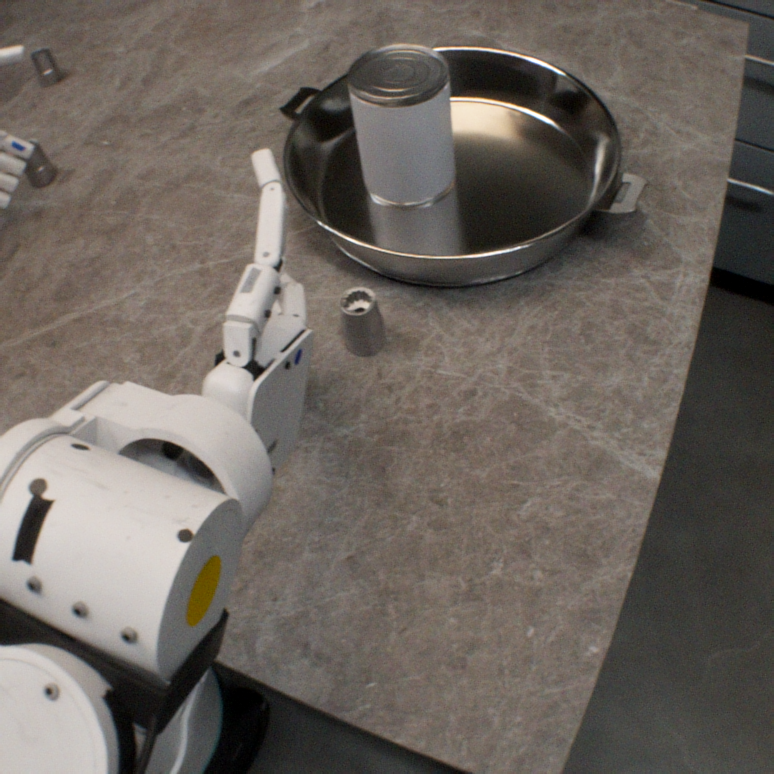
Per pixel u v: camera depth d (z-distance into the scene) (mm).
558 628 430
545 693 409
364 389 539
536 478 486
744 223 1245
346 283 595
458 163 655
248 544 482
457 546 466
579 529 463
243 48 818
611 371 524
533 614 437
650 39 754
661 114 677
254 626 451
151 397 337
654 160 641
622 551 451
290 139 621
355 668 430
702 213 600
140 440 345
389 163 594
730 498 1215
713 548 1171
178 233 651
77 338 598
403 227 617
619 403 509
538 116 680
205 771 865
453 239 604
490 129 677
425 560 464
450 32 789
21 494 259
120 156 729
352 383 542
